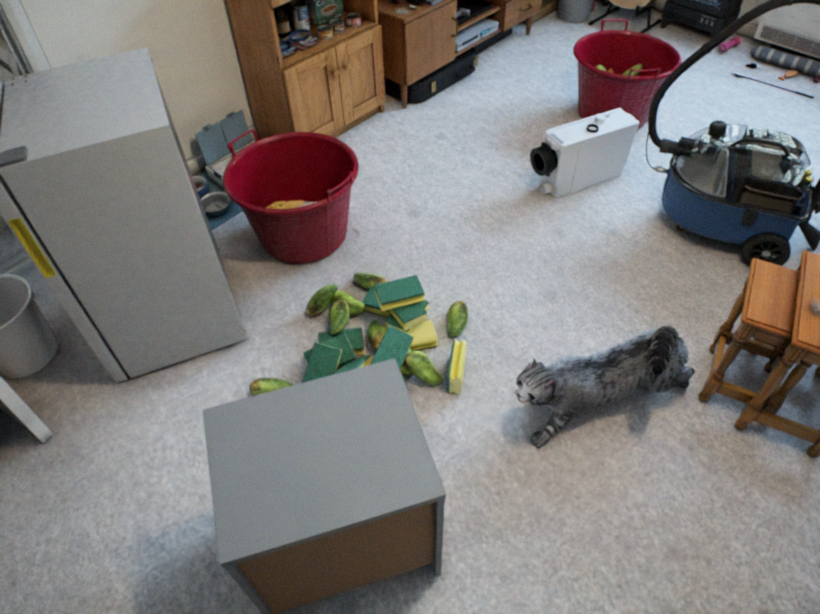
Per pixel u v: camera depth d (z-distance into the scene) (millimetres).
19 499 1702
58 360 2040
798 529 1597
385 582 1539
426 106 3084
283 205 2314
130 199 1528
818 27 3178
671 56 2773
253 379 1972
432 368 1913
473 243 2386
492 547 1593
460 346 1935
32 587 1537
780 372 1579
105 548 1606
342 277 2276
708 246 2349
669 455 1758
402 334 1925
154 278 1730
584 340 2051
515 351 2027
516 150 2806
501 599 1505
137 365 1937
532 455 1770
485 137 2883
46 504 1692
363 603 1505
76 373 2001
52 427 1862
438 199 2574
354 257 2347
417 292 1969
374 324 2056
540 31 3654
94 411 1900
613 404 1880
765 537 1587
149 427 1858
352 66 2714
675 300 2164
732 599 1485
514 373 1967
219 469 1218
